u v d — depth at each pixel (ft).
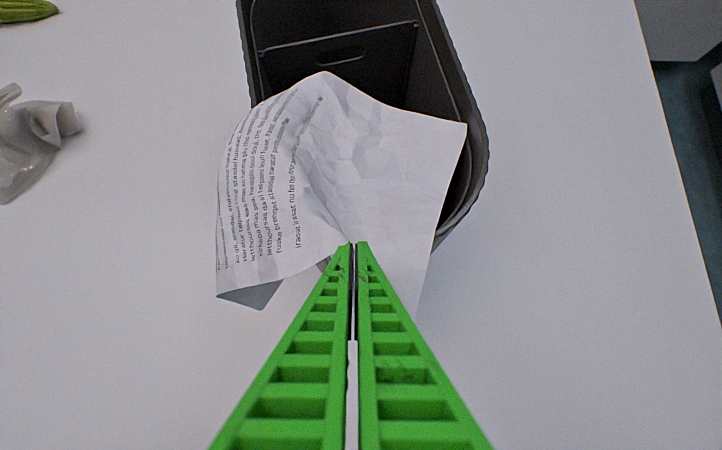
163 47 1.451
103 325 1.114
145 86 1.393
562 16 1.450
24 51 1.463
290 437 0.188
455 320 1.093
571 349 1.059
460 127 0.685
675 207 1.187
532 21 1.446
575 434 0.991
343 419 0.202
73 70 1.426
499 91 1.346
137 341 1.097
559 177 1.231
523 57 1.392
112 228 1.214
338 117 0.687
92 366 1.077
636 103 1.315
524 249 1.156
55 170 1.288
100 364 1.079
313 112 0.654
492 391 1.029
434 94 0.798
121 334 1.104
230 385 1.051
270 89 0.867
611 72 1.360
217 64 1.418
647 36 3.760
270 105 0.611
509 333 1.077
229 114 1.344
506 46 1.410
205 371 1.065
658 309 1.088
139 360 1.079
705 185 3.983
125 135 1.327
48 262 1.182
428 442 0.188
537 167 1.245
